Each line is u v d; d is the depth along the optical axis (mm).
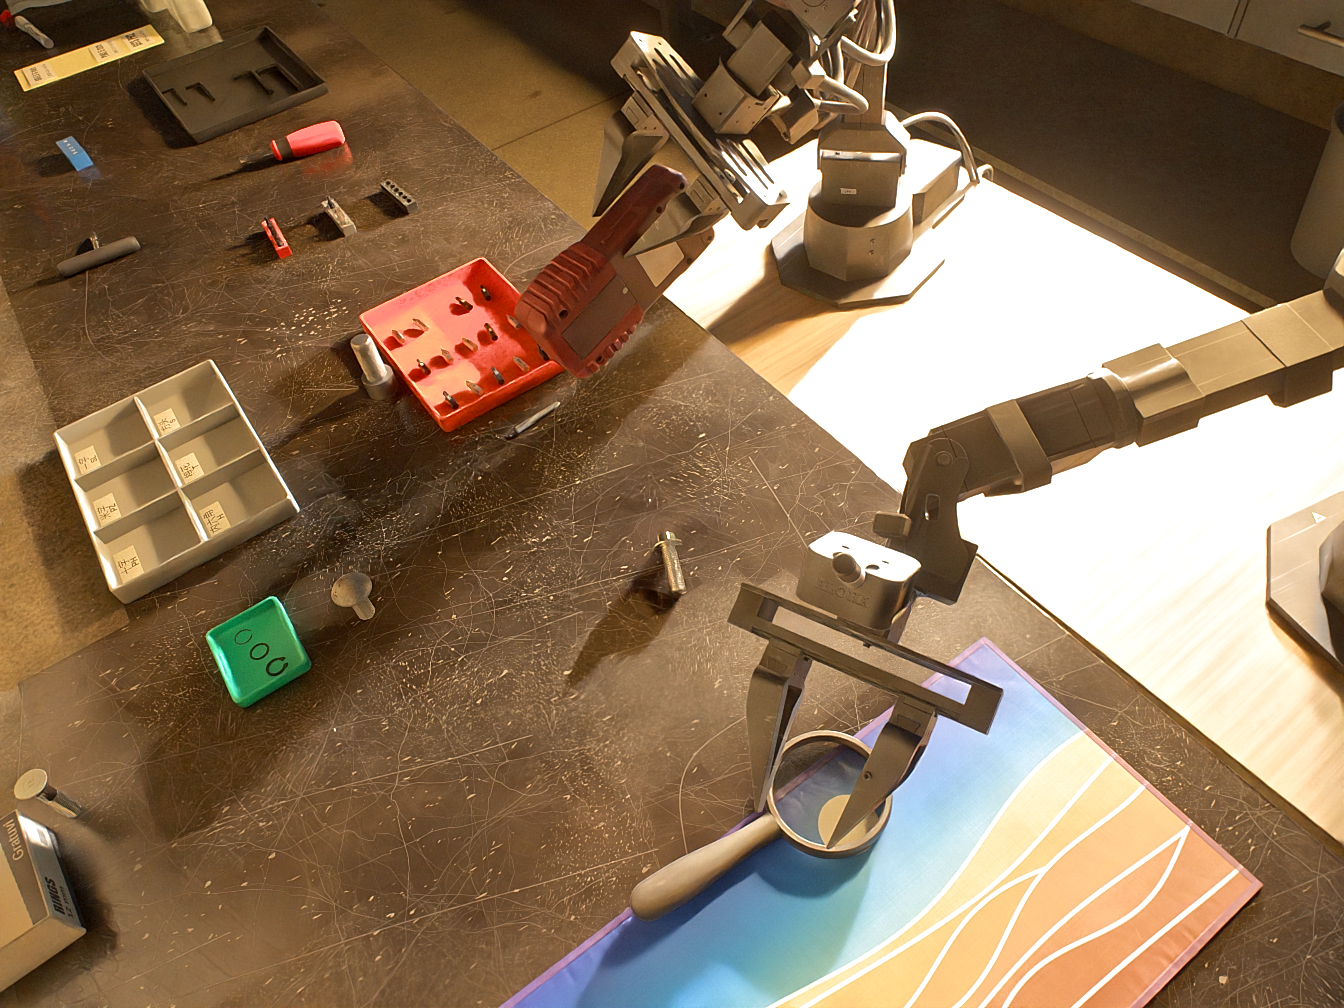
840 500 780
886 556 439
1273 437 930
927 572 494
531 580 758
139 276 1084
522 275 1017
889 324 1088
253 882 623
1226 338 512
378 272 1045
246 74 1375
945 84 2374
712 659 697
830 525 765
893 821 606
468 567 772
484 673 707
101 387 963
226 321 1014
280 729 693
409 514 815
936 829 601
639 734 664
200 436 898
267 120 1295
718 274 1176
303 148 1208
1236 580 832
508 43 3165
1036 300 1091
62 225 1170
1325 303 507
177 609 773
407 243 1075
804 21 560
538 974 570
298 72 1373
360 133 1248
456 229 1084
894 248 1107
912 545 494
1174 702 766
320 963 586
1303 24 1426
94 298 1064
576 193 2549
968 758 628
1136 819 593
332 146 1225
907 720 480
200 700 715
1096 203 2005
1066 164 2106
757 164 633
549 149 2707
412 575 772
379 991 573
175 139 1285
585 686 692
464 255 1050
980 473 501
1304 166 2020
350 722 691
